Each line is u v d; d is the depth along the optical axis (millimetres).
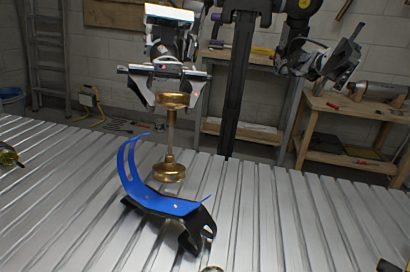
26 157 512
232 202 447
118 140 611
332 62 537
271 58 1737
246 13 748
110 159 552
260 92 2265
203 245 358
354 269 359
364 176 2093
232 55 806
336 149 1985
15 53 2526
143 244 351
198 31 734
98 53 2460
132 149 419
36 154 525
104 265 317
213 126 2130
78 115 2674
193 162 576
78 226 369
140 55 2374
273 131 2217
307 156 1940
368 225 424
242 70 827
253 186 494
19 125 635
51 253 326
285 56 849
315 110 1756
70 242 343
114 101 2641
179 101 376
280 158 2043
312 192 493
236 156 2202
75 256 325
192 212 354
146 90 410
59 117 2588
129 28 2248
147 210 382
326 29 1951
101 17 2263
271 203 453
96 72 2550
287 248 366
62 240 345
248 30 764
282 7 715
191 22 453
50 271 305
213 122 2275
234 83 841
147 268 332
